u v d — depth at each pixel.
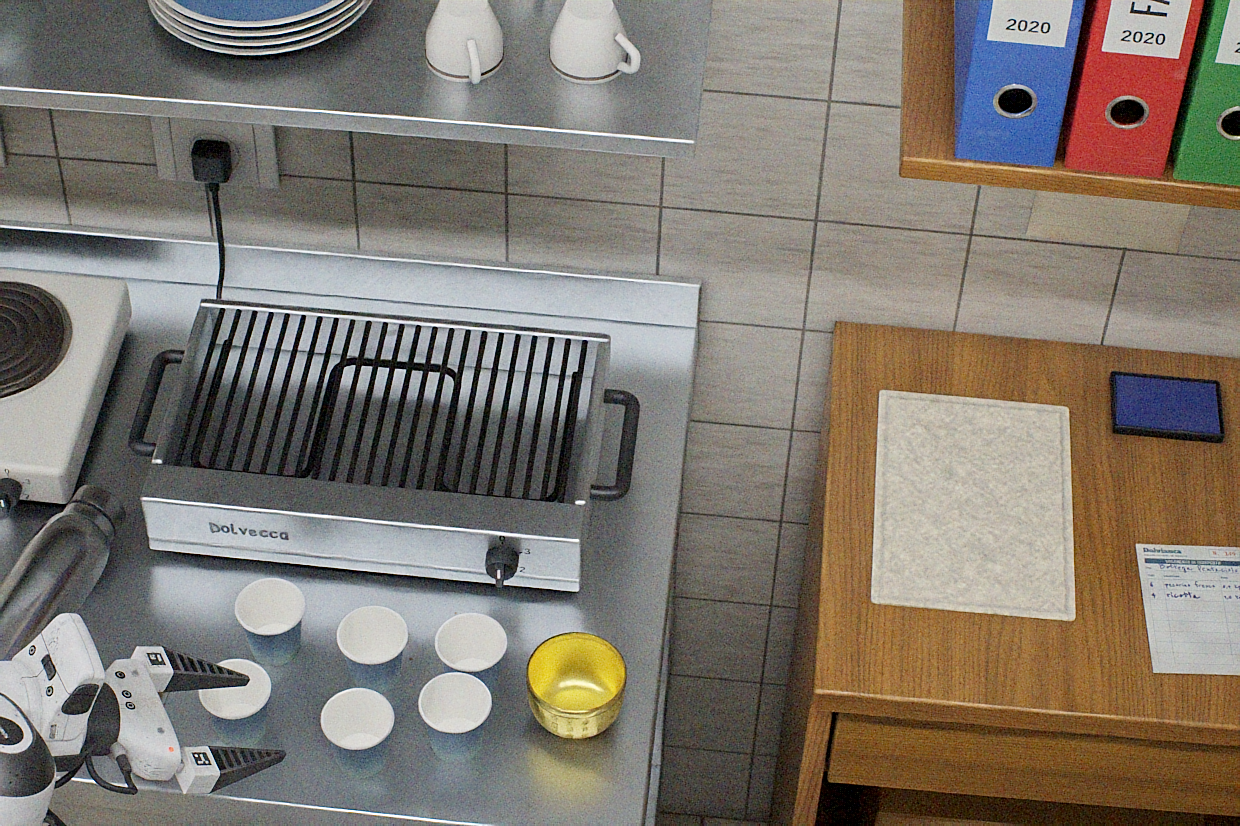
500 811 2.026
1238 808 2.184
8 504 2.199
